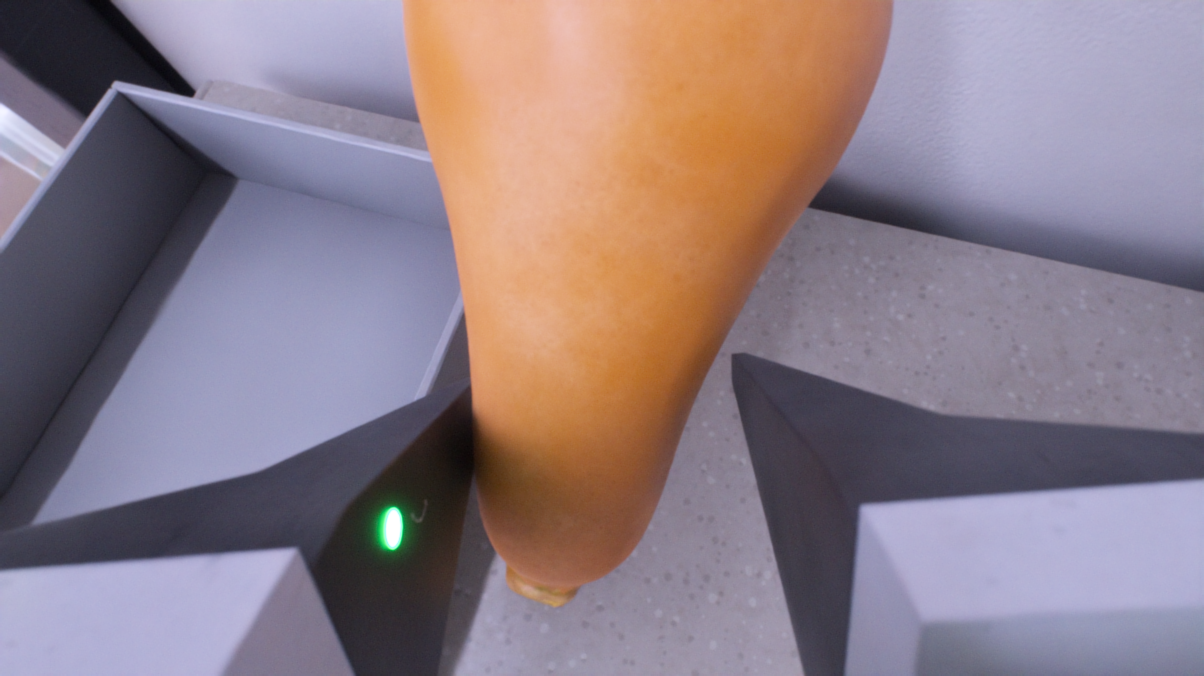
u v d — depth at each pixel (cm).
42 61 24.1
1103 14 14.3
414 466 7.9
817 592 6.5
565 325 7.9
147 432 19.1
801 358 19.0
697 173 6.9
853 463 5.8
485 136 7.1
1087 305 19.0
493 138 7.1
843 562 5.5
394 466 7.2
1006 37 15.4
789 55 6.5
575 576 9.8
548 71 6.5
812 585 6.7
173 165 21.2
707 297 8.1
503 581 17.2
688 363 8.7
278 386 19.3
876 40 7.4
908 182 21.1
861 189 22.2
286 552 5.2
